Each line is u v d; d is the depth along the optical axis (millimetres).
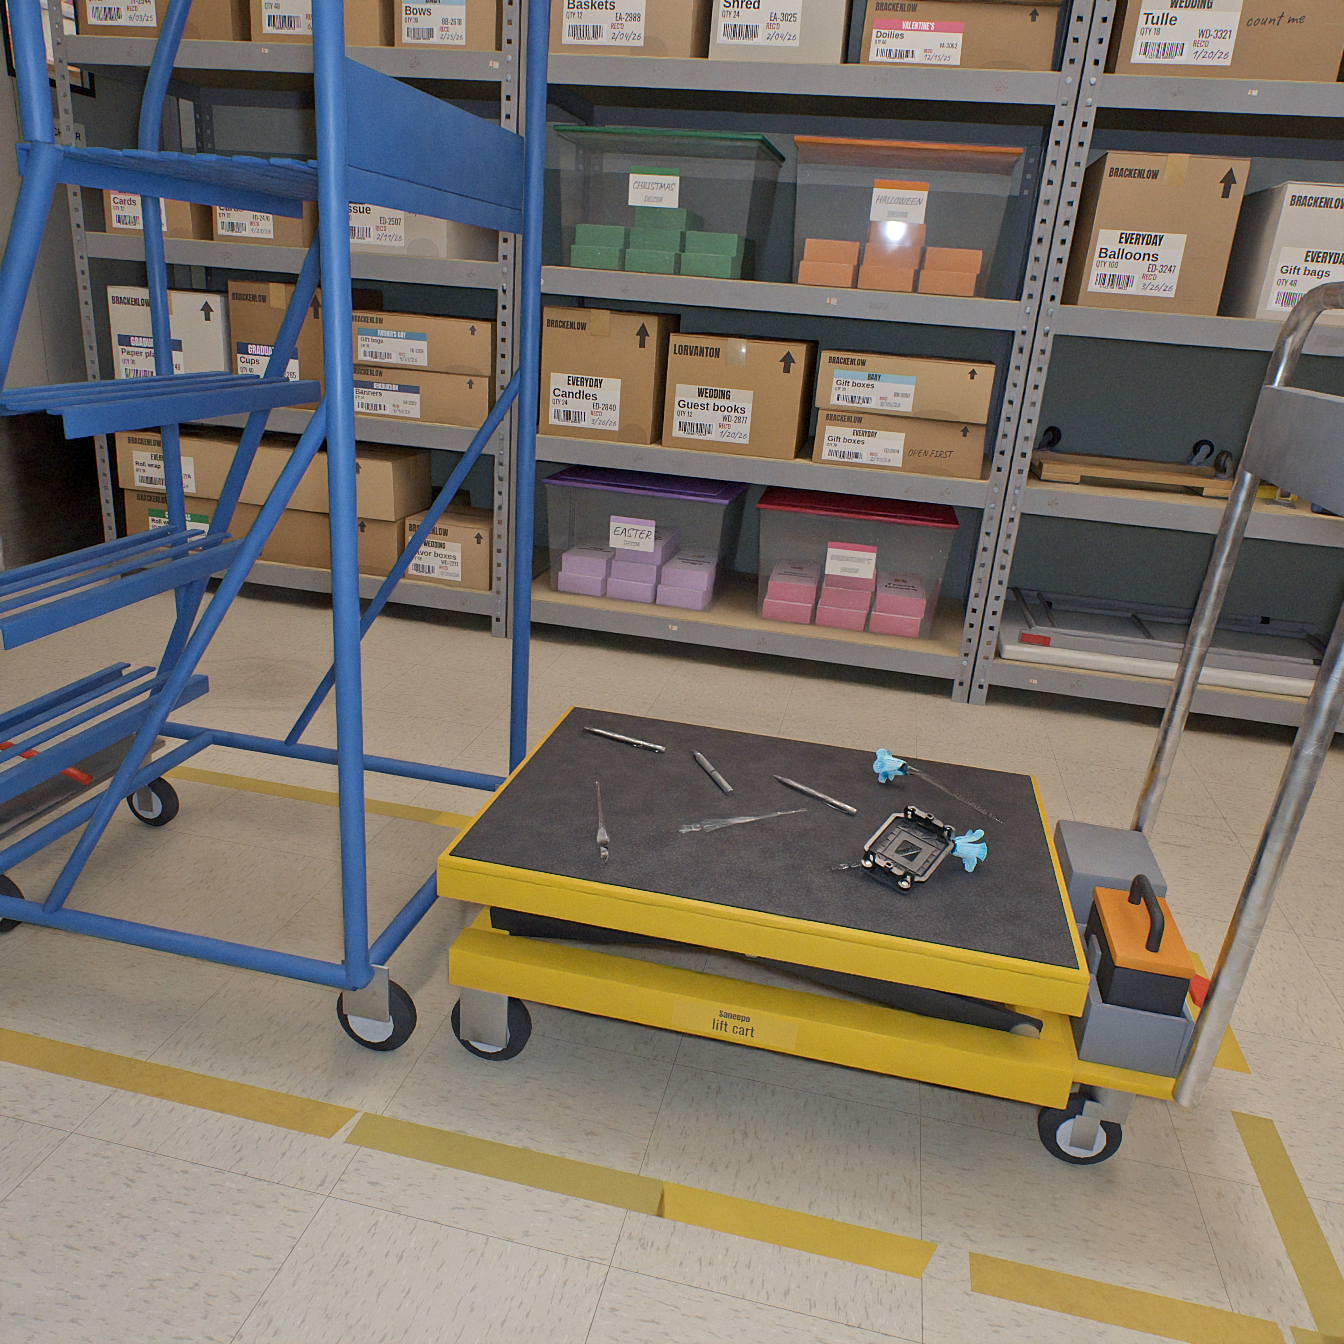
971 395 2430
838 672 2799
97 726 1554
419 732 2232
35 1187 1085
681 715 2431
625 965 1224
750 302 2457
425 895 1391
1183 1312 1045
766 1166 1183
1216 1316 1044
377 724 2256
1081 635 2610
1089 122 2199
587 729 1537
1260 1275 1094
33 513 2952
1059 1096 1118
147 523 3015
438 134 1158
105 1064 1255
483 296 3178
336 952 1494
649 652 2839
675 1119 1240
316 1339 953
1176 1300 1058
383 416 2762
